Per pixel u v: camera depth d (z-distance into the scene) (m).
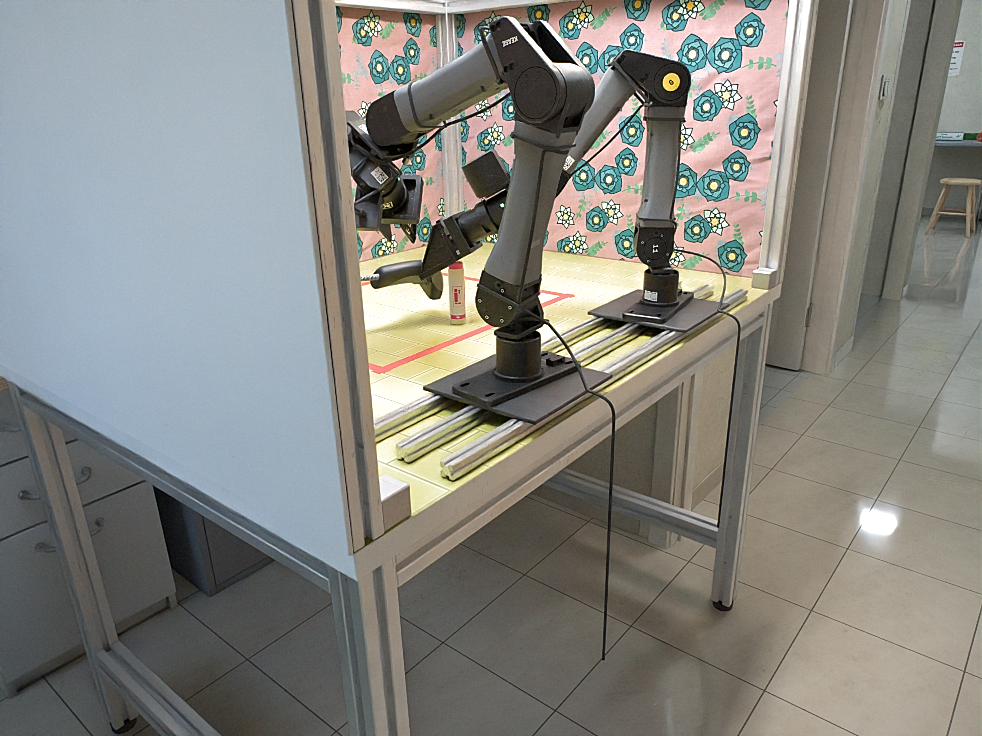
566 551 2.060
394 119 0.933
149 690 1.338
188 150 0.623
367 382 0.628
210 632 1.786
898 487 2.336
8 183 0.911
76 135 0.750
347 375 0.620
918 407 2.903
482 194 1.209
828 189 3.021
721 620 1.777
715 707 1.529
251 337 0.650
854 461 2.504
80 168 0.767
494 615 1.816
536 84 0.780
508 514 2.249
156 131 0.647
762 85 1.433
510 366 0.941
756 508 2.243
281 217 0.566
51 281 0.919
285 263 0.582
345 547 0.656
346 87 1.671
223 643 1.749
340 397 0.607
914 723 1.478
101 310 0.845
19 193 0.898
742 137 1.488
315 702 1.571
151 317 0.767
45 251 0.901
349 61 1.662
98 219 0.777
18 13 0.750
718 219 1.571
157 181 0.672
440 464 0.784
